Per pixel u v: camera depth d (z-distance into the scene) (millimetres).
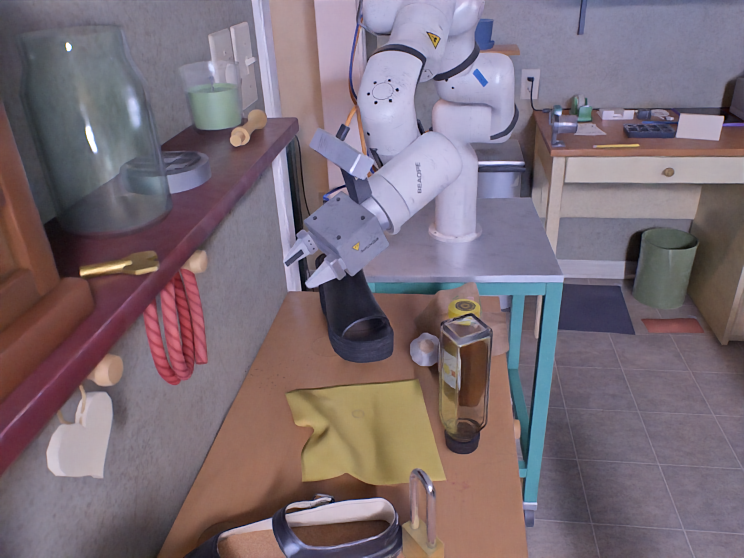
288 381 915
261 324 1018
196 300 617
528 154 2539
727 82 2317
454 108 1279
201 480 749
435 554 599
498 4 2285
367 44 2145
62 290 324
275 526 607
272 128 693
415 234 1447
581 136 2091
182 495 729
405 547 634
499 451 771
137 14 602
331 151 708
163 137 661
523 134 2502
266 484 739
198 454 773
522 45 2342
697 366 2158
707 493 1668
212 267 805
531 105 2379
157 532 668
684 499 1653
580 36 2303
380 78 784
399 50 803
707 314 2396
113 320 344
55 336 311
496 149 2352
